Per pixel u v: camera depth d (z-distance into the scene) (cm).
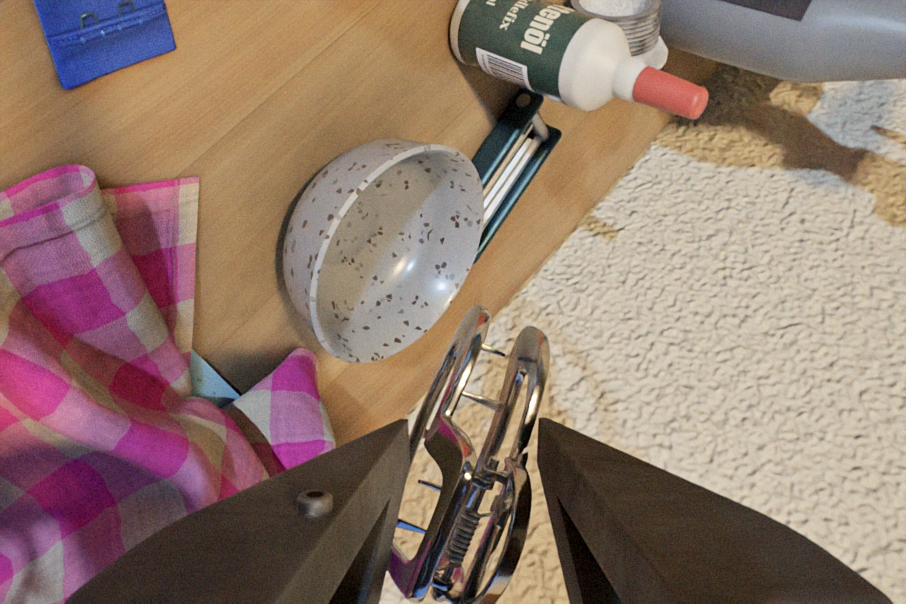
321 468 11.2
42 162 23.6
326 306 34.2
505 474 12.5
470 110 38.1
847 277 49.0
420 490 47.3
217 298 31.4
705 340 48.7
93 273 24.8
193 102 26.5
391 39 31.9
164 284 28.8
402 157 28.9
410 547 45.5
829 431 43.8
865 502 41.3
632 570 8.6
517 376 15.8
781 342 47.5
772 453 43.9
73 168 23.8
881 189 52.1
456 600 12.6
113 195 25.7
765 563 7.8
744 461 44.0
